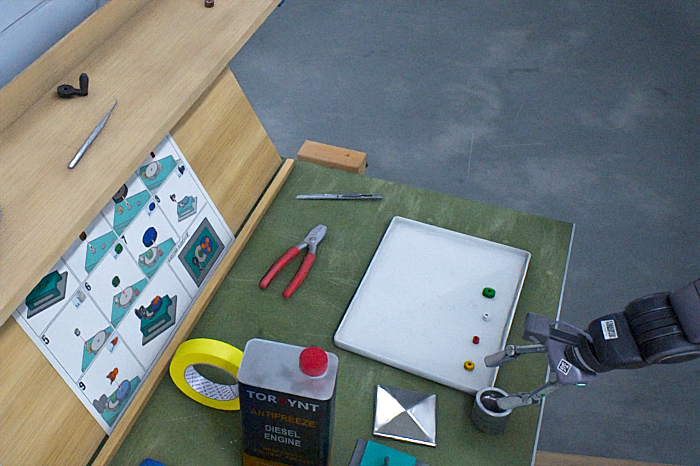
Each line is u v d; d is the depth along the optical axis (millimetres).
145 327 1133
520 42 3406
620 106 2976
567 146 2809
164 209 1209
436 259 1256
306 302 1208
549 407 1982
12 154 906
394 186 1411
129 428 1049
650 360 750
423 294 1199
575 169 2706
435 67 3300
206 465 1004
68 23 1077
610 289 2271
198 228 1262
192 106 1307
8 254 772
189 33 1108
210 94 1351
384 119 3029
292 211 1378
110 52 1082
